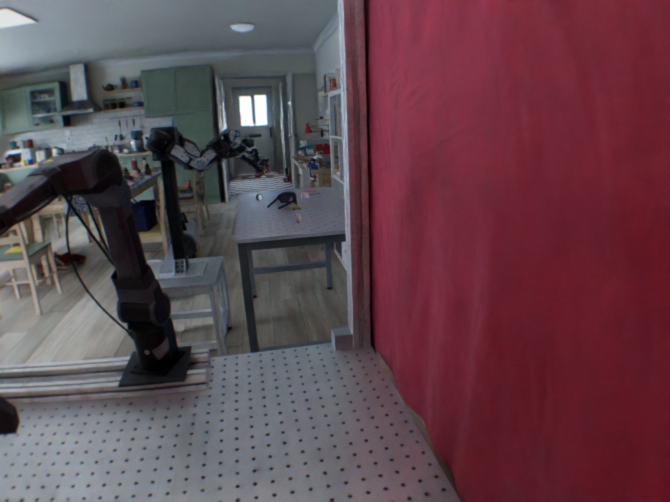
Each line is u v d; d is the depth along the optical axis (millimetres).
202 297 3077
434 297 584
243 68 6649
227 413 705
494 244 404
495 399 428
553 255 332
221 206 6436
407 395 712
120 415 688
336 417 693
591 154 277
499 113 371
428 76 527
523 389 386
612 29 235
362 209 822
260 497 529
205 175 6481
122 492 522
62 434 627
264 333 2531
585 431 291
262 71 6724
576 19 267
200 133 6283
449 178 491
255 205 2412
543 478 354
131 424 667
